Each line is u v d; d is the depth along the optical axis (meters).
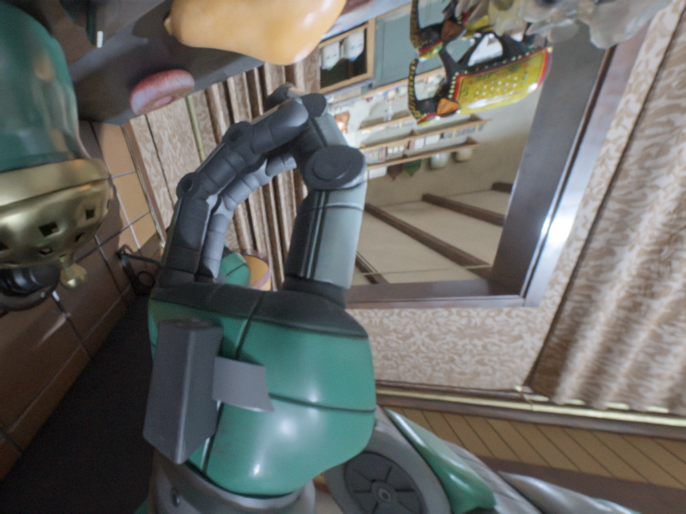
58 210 0.096
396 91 2.997
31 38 0.086
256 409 0.058
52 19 0.096
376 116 3.165
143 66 0.237
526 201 0.941
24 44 0.084
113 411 0.213
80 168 0.103
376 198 3.600
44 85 0.092
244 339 0.066
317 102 0.090
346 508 0.155
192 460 0.066
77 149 0.112
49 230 0.161
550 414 1.168
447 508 0.136
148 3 0.103
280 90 0.104
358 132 3.300
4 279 0.200
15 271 0.201
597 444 1.066
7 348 0.203
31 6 0.086
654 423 1.047
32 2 0.085
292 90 0.101
